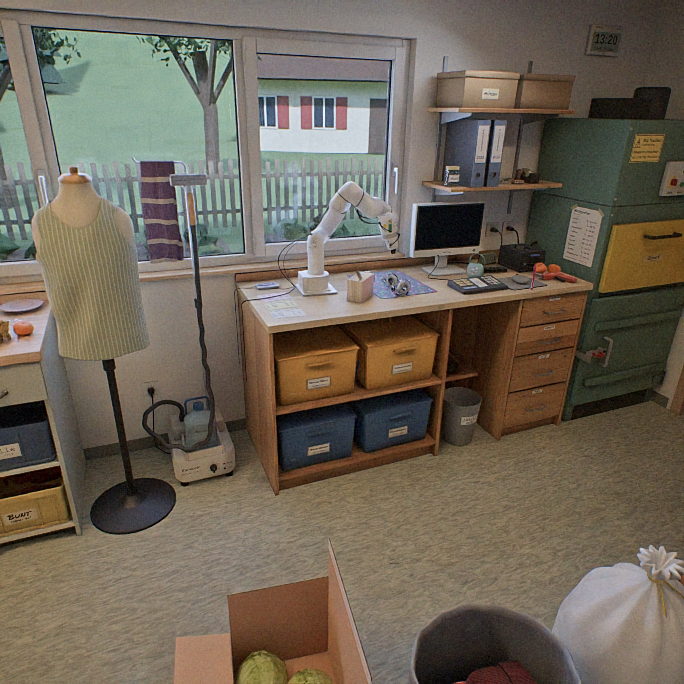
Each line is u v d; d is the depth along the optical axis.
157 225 2.350
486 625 1.538
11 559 2.194
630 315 3.031
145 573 2.139
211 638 1.664
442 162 2.936
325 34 2.507
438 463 2.837
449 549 2.284
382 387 2.617
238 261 2.768
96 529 2.355
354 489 2.631
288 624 1.745
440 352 2.678
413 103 2.743
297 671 1.651
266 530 2.366
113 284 1.981
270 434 2.477
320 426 2.549
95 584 2.087
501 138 2.664
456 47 2.716
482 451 2.945
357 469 2.754
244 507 2.499
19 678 1.745
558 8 2.848
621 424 3.228
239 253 2.778
